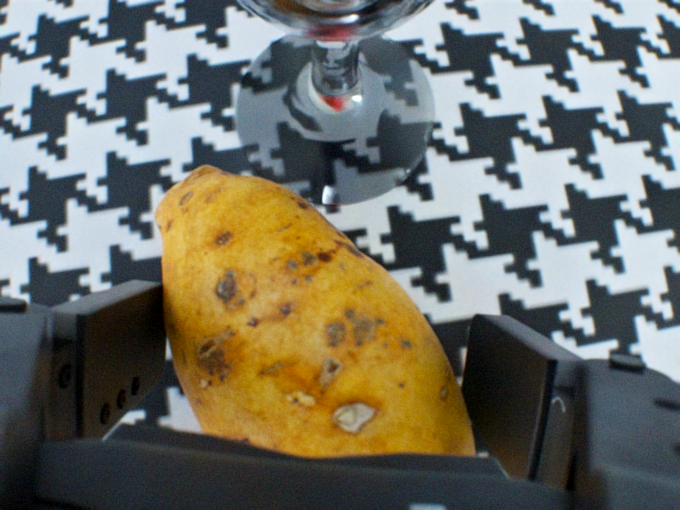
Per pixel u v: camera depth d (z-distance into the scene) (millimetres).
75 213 131
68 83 138
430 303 127
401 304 88
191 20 142
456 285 128
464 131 135
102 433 72
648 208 131
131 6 143
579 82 138
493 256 129
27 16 143
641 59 140
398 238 130
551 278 128
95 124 136
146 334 90
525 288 127
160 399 122
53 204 131
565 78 138
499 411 81
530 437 68
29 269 128
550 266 128
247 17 142
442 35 141
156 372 97
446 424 80
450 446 79
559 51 140
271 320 81
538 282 128
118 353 77
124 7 143
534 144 135
